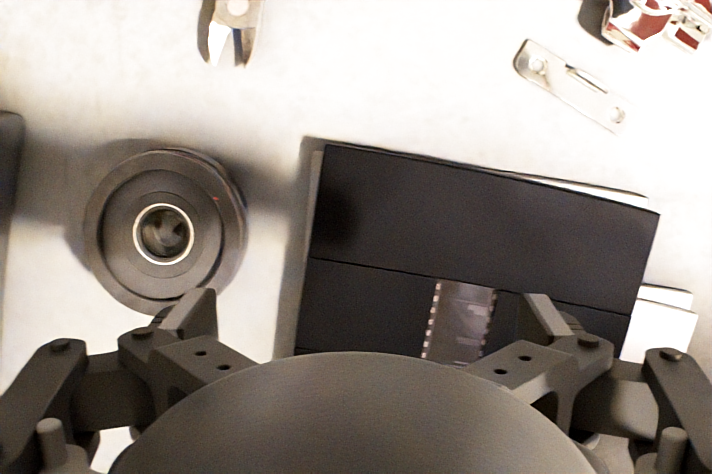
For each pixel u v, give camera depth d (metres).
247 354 0.293
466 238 0.263
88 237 0.243
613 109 0.252
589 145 0.259
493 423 0.073
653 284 0.286
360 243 0.262
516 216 0.260
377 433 0.064
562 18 0.237
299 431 0.064
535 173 0.264
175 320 0.168
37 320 0.280
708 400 0.136
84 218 0.239
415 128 0.255
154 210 0.245
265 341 0.290
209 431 0.068
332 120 0.252
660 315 0.280
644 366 0.156
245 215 0.251
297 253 0.274
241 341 0.290
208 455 0.063
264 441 0.063
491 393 0.080
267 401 0.071
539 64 0.245
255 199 0.264
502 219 0.260
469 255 0.266
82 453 0.123
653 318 0.281
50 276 0.272
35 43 0.228
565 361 0.138
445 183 0.253
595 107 0.251
